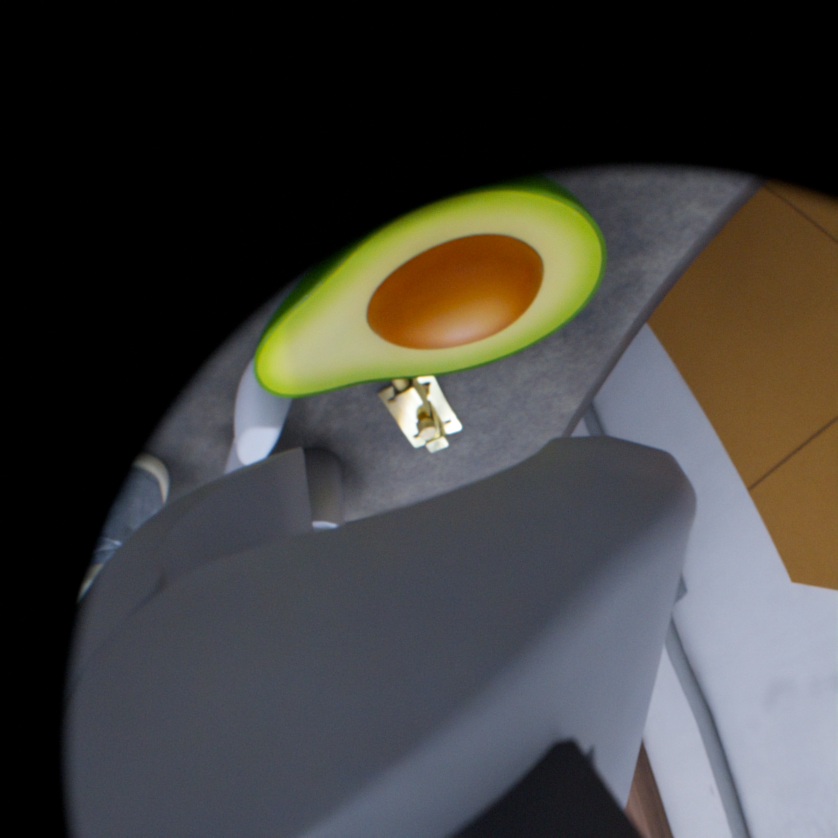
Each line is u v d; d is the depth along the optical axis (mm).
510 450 258
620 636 53
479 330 103
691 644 654
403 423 197
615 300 162
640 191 98
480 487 55
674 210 111
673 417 554
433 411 198
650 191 99
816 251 269
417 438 213
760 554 514
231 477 63
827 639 473
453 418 210
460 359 128
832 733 498
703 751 690
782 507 444
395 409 185
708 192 101
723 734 646
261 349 79
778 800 589
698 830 746
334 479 194
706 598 606
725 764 639
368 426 189
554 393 220
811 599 475
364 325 94
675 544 58
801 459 404
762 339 370
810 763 533
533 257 90
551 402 227
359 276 74
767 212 271
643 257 138
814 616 478
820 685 496
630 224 117
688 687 639
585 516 52
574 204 75
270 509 78
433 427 191
